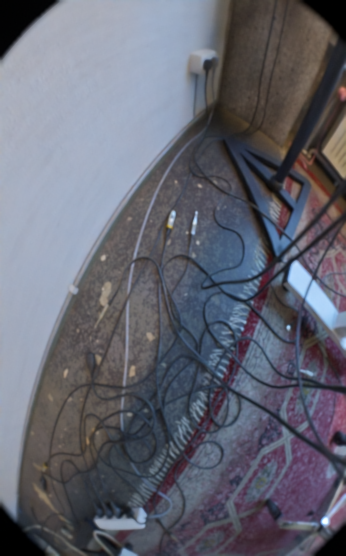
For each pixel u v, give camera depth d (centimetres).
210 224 50.8
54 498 25.5
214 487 33.1
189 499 31.9
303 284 37.4
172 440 37.4
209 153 57.9
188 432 38.1
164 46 22.9
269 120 56.2
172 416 39.1
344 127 32.3
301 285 37.3
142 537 25.7
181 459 35.7
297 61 24.3
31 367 32.4
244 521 27.9
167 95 37.3
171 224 48.5
